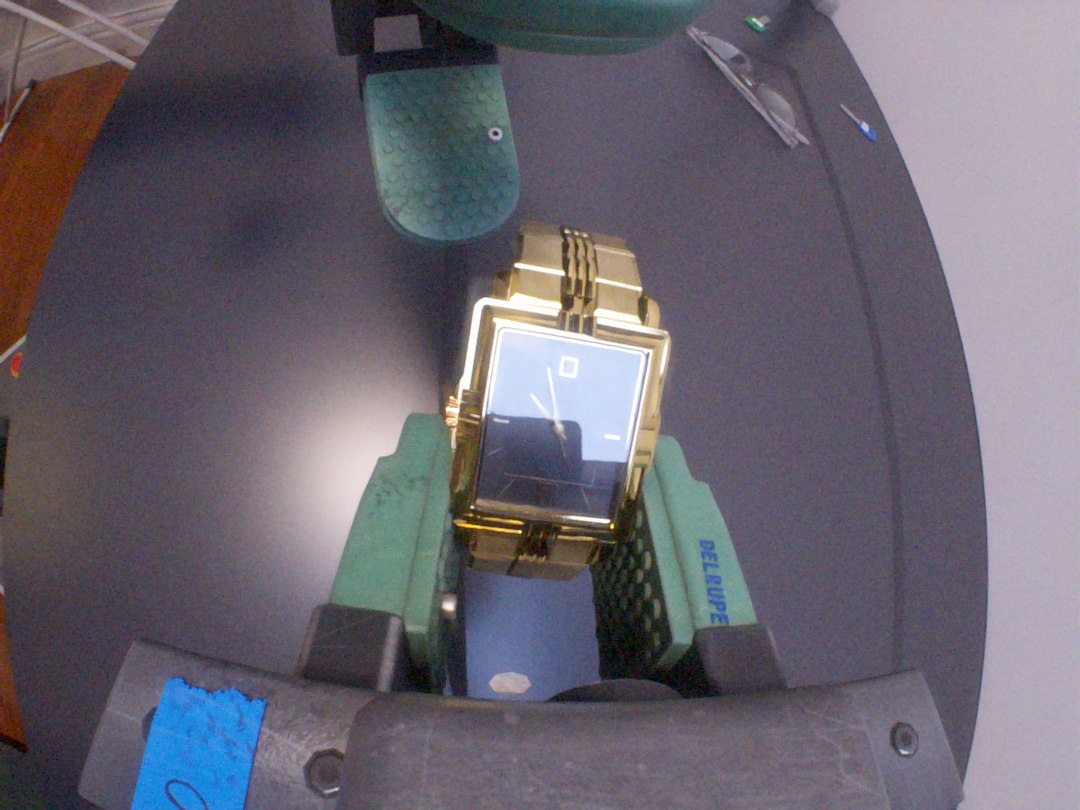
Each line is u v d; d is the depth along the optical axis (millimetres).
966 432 335
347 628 51
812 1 447
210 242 228
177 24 250
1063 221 232
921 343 338
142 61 237
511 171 123
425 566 62
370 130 115
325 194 248
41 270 840
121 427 199
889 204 370
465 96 116
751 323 294
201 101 242
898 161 397
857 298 326
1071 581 226
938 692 278
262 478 213
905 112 383
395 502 68
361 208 251
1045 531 260
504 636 223
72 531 181
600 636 92
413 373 240
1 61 707
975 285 337
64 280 202
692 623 59
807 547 271
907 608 283
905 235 366
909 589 286
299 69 262
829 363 304
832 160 360
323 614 52
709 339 283
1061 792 156
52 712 154
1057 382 257
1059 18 152
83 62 928
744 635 55
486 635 222
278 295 232
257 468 213
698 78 341
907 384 323
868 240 347
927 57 331
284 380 225
